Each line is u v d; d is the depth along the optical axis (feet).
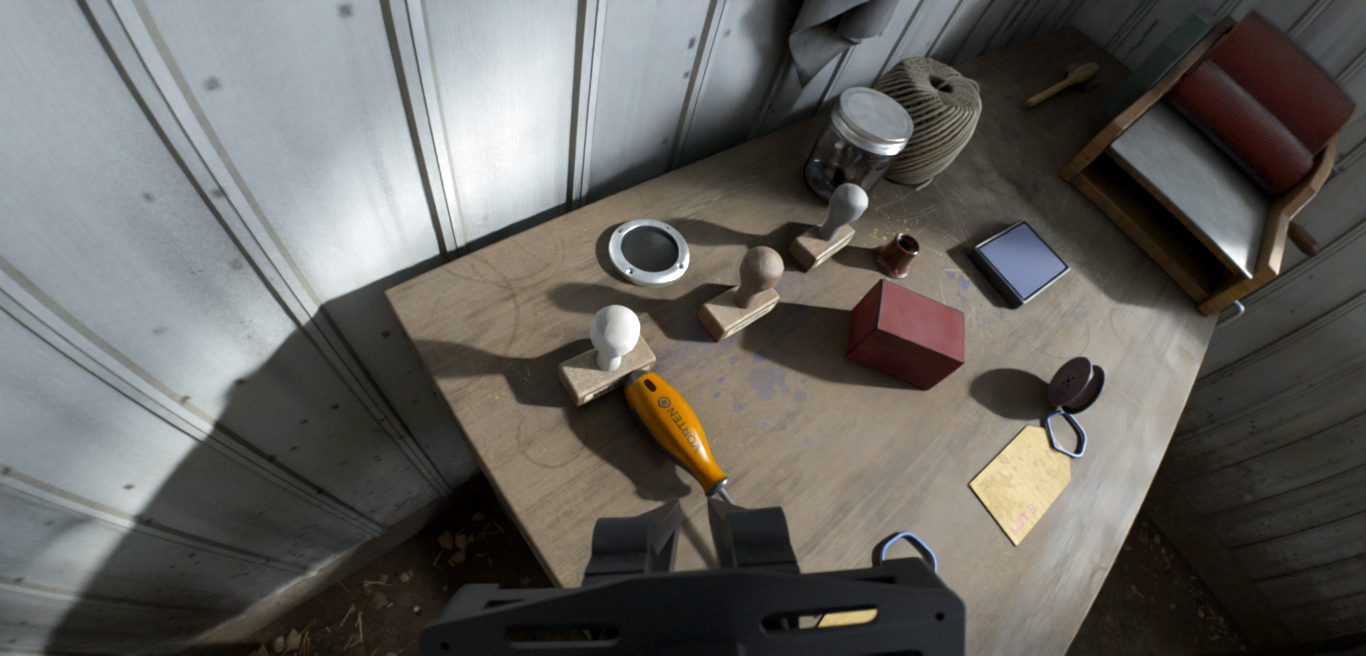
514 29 1.018
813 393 1.302
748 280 1.178
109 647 1.727
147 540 1.438
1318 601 3.386
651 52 1.314
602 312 1.003
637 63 1.314
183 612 1.910
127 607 1.594
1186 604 4.084
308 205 1.016
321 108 0.884
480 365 1.147
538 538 0.994
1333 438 3.024
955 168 1.968
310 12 0.752
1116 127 1.883
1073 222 1.986
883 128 1.447
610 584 0.437
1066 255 1.858
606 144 1.491
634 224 1.417
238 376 1.229
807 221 1.616
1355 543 3.039
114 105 0.651
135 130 0.697
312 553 2.365
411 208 1.206
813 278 1.500
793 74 1.830
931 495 1.228
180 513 1.460
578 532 1.016
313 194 1.005
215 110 0.762
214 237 0.923
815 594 0.435
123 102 0.657
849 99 1.485
